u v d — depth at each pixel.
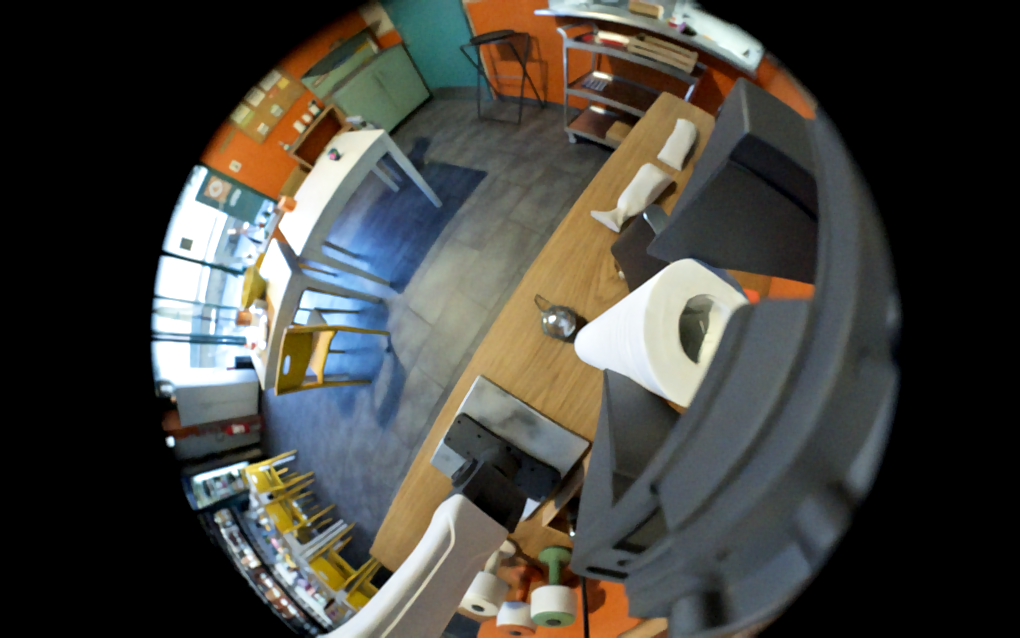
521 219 1.276
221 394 1.021
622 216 0.295
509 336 0.327
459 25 0.519
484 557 0.116
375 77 0.829
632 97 0.737
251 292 0.585
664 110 0.306
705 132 0.289
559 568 0.251
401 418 1.321
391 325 1.365
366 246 1.456
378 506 1.335
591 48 0.447
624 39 0.429
